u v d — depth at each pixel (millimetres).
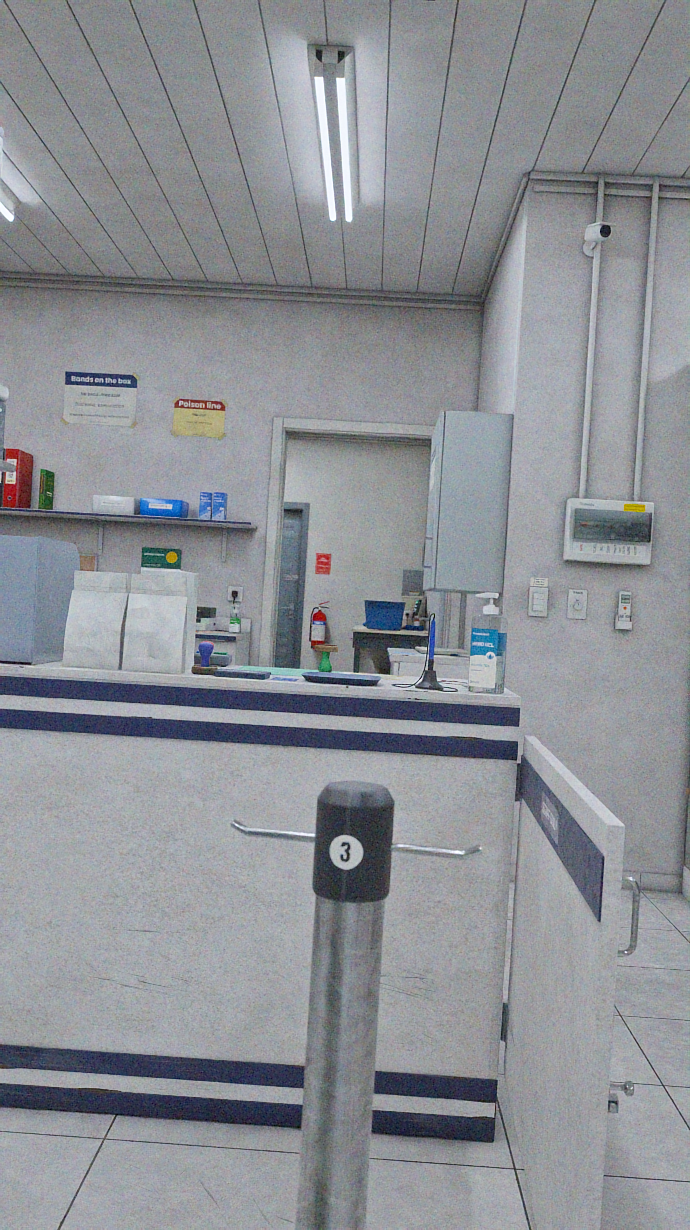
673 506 4104
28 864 2094
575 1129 1298
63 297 5823
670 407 4103
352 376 5783
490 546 4159
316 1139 846
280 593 10722
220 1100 2081
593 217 4107
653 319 4103
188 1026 2088
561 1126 1397
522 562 4121
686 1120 2212
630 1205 1876
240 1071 2080
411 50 3264
